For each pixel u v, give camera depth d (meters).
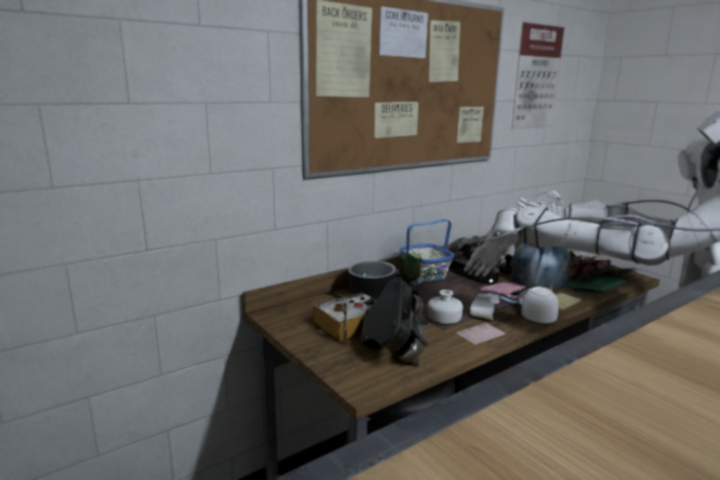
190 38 1.366
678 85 2.263
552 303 1.601
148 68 1.324
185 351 1.588
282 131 1.594
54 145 1.245
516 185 2.363
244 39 1.452
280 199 1.651
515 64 2.150
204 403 1.675
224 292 1.616
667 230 1.638
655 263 1.281
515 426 0.120
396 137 1.845
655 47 2.314
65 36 1.202
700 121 2.216
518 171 2.345
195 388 1.642
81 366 1.414
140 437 1.572
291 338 1.489
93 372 1.438
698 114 2.218
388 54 1.732
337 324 1.464
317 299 1.761
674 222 1.637
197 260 1.536
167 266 1.486
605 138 2.571
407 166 1.913
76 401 1.430
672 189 2.354
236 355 1.701
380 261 1.836
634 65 2.400
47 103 1.215
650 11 2.306
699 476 0.105
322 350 1.424
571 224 1.364
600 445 0.114
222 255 1.580
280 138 1.596
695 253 1.499
